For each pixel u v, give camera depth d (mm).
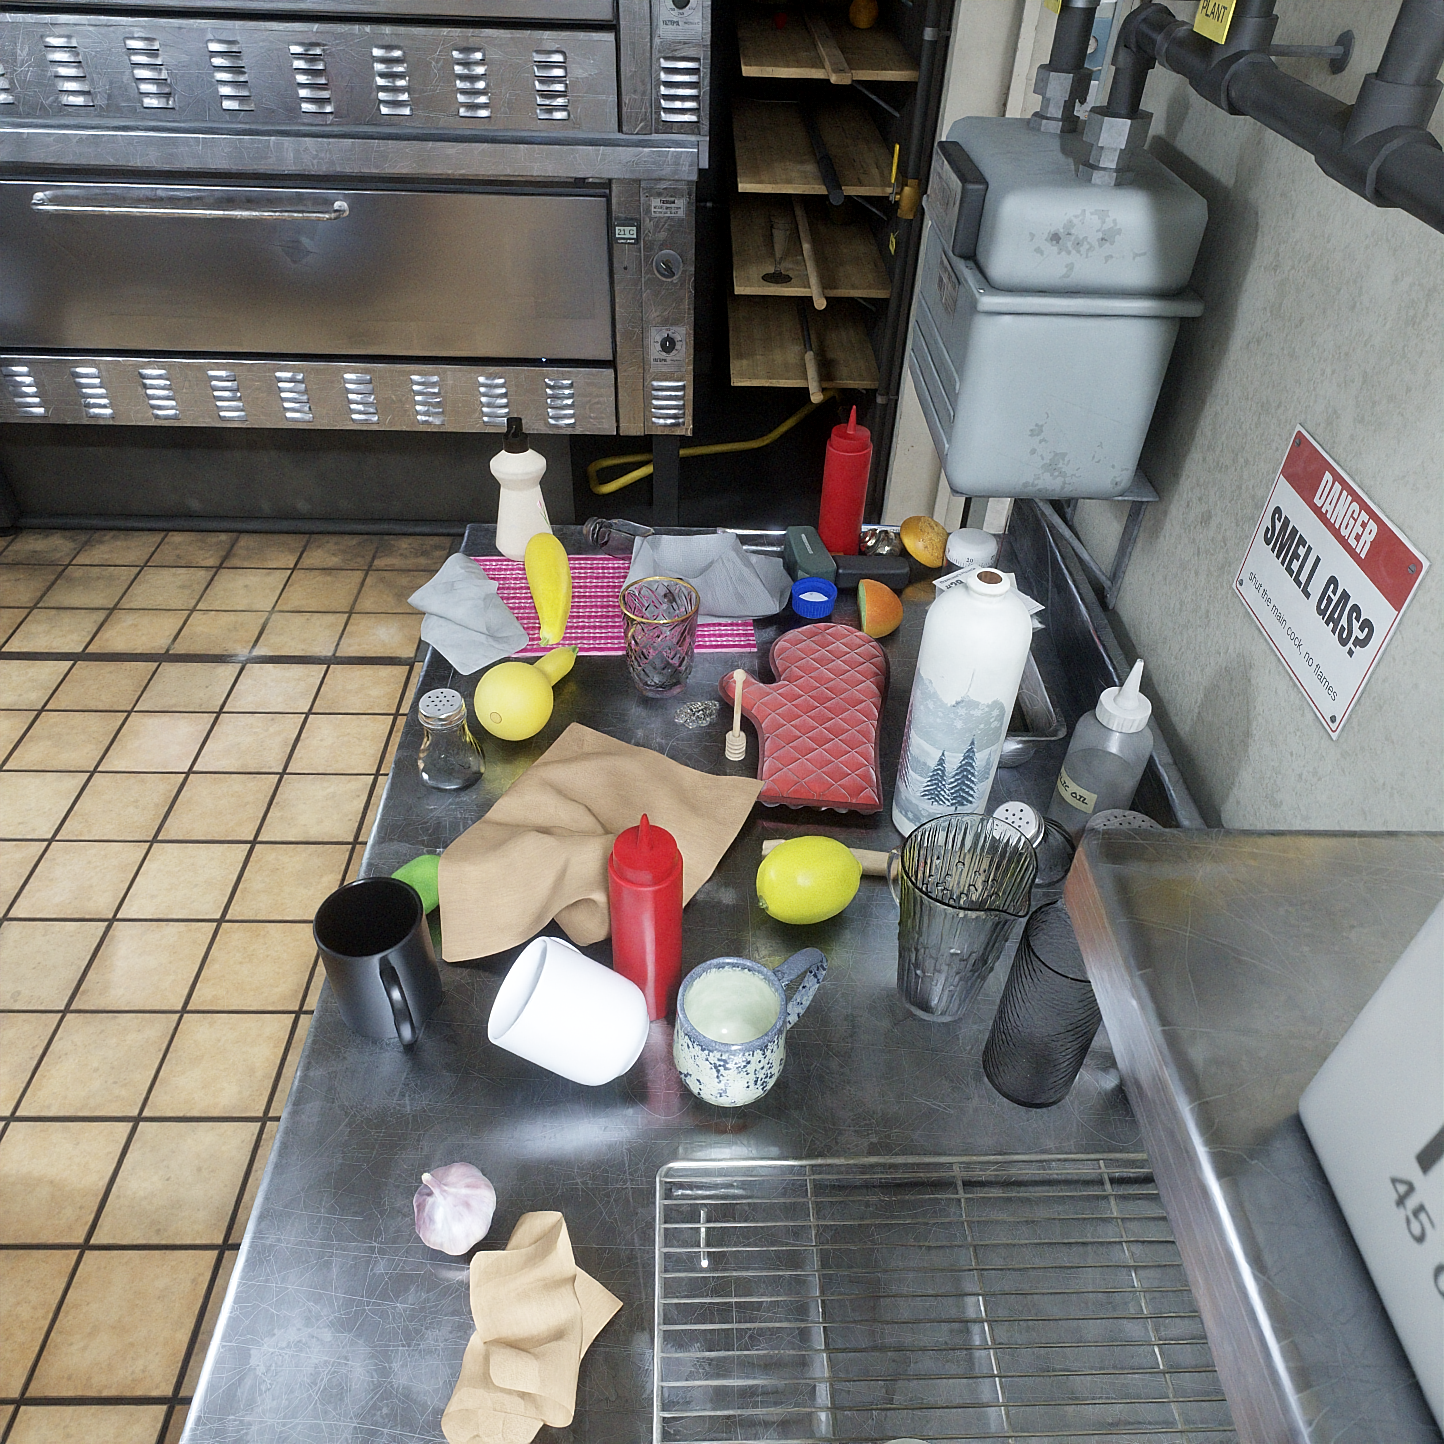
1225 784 947
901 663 1242
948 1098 830
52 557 2933
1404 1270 198
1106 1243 751
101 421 2718
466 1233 714
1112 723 935
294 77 2232
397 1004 790
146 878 2103
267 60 2213
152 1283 1544
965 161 991
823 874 912
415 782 1073
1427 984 192
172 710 2477
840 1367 687
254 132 2284
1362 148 542
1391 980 203
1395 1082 201
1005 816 930
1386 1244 203
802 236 2689
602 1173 778
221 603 2798
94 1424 1411
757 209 2956
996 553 1341
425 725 1008
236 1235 1598
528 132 2326
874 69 2224
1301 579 829
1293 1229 217
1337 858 293
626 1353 689
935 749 944
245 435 2902
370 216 2410
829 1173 783
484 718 1084
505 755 1106
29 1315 1508
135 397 2679
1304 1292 207
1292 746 842
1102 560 1236
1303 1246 214
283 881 2107
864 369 2708
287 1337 690
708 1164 763
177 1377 1455
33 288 2501
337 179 2389
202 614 2760
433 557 2988
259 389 2670
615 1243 741
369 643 2689
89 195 2373
